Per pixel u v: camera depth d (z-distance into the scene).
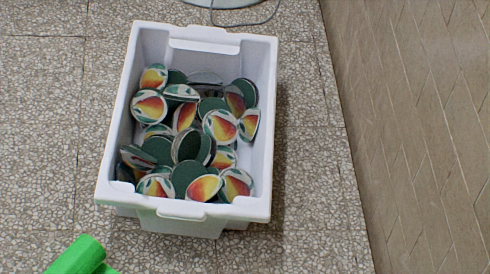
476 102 1.286
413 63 1.581
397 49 1.678
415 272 1.553
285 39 2.266
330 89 2.160
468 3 1.319
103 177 1.694
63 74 2.090
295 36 2.279
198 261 1.776
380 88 1.791
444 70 1.422
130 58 1.941
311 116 2.090
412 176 1.580
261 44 2.025
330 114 2.102
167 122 1.976
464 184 1.330
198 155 1.840
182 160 1.796
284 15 2.331
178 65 2.036
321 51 2.251
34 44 2.148
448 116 1.402
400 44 1.659
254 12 2.325
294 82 2.162
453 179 1.376
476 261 1.277
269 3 2.357
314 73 2.192
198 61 2.022
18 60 2.105
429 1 1.496
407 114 1.613
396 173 1.676
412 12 1.591
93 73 2.103
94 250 1.685
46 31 2.184
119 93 1.865
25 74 2.075
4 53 2.115
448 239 1.393
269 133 1.837
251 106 2.028
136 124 2.004
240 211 1.678
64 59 2.125
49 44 2.154
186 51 1.999
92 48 2.161
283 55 2.224
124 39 2.196
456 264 1.356
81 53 2.145
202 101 1.935
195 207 1.679
